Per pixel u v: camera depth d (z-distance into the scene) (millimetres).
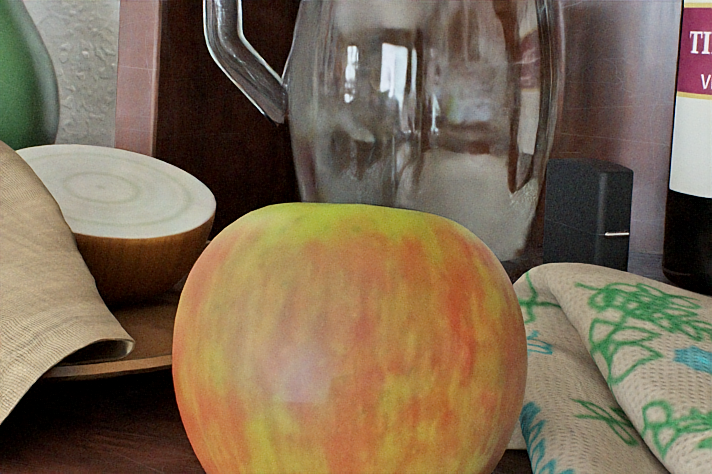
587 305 343
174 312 430
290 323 243
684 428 284
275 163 637
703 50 497
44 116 627
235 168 599
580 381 327
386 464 244
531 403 311
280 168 643
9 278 350
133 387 370
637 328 327
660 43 579
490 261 266
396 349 242
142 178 458
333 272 246
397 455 244
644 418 296
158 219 429
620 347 319
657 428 290
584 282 353
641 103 586
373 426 241
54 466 307
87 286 353
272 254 252
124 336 328
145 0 529
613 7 585
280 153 641
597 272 359
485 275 260
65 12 734
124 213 428
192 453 317
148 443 324
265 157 627
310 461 244
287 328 243
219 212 588
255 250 255
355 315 242
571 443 280
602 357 325
